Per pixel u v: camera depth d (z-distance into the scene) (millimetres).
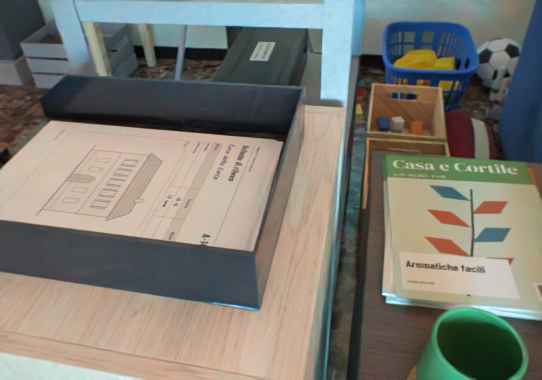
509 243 615
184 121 591
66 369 361
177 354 359
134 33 2621
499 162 744
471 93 2187
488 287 565
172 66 2586
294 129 478
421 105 1900
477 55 1927
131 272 387
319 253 427
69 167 538
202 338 368
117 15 636
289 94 535
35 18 2585
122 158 546
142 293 404
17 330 383
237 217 459
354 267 1445
